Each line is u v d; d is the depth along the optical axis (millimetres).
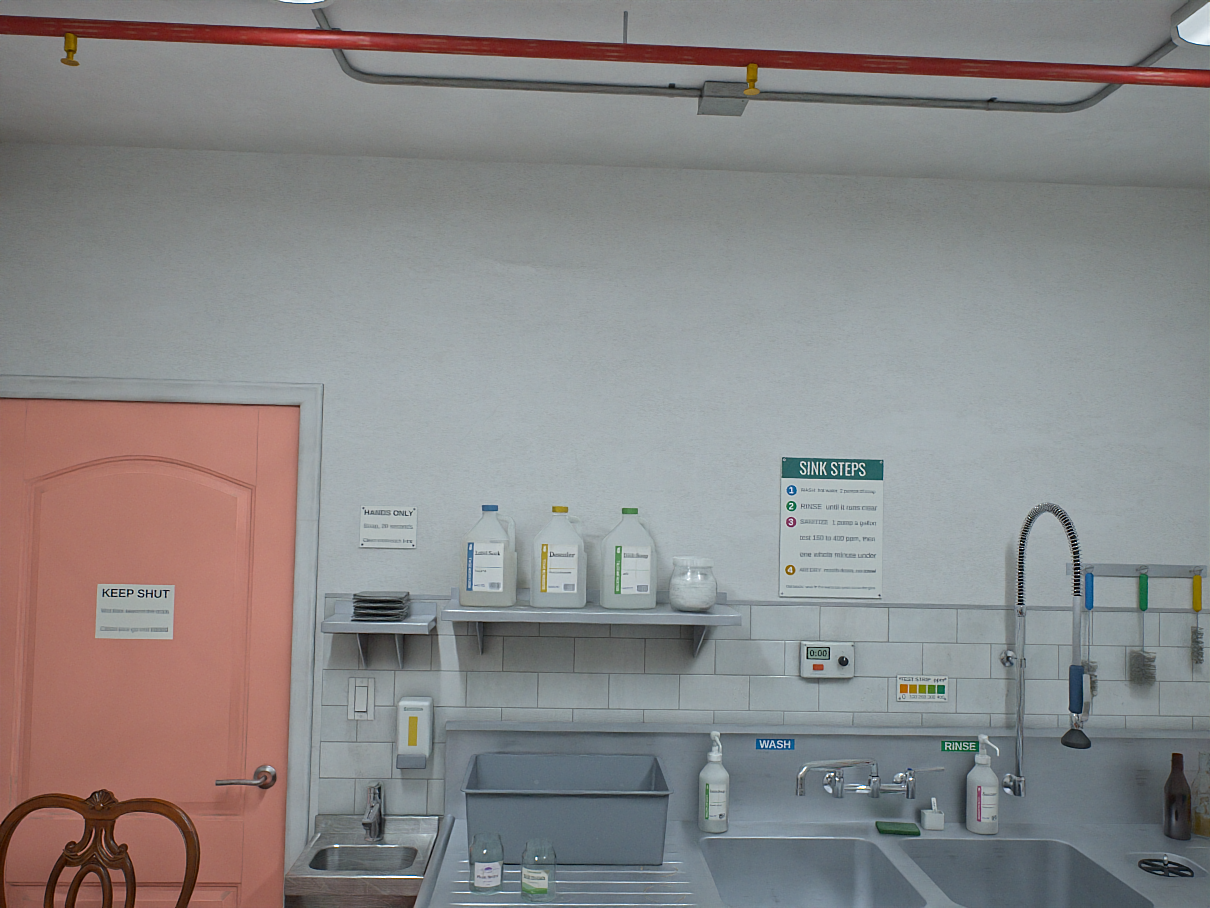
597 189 2832
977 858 2657
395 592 2717
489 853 2394
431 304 2797
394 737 2747
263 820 2729
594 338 2817
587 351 2814
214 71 2242
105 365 2747
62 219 2755
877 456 2845
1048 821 2798
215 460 2757
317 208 2791
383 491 2772
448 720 2756
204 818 2724
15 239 2747
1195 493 2887
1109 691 2851
